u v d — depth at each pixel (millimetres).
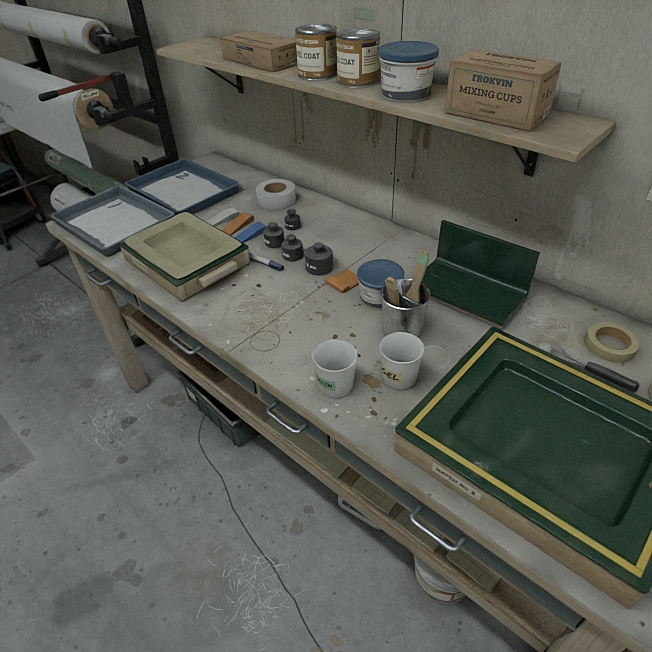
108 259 1560
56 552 1743
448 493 935
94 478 1958
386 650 1486
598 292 1302
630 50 985
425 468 962
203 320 1327
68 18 1858
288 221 1621
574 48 1050
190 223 1572
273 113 1777
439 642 1496
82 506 1871
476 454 912
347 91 1273
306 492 1882
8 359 2473
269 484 1913
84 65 2525
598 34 1007
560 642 974
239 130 1957
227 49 1511
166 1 1847
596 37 1013
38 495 1911
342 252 1537
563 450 940
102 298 1931
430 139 1404
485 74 1030
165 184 1915
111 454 2039
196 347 1383
